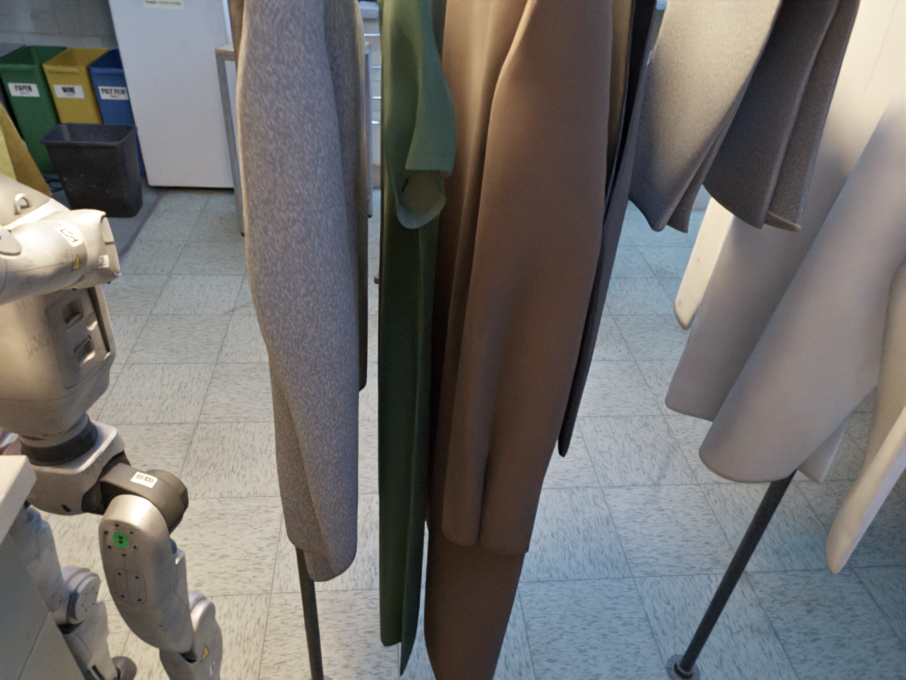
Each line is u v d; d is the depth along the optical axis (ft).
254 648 4.870
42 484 2.945
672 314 9.006
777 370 2.735
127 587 3.098
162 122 10.455
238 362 7.586
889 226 2.302
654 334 8.580
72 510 3.049
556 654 4.974
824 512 6.281
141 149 10.679
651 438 6.971
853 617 5.383
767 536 6.006
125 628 4.934
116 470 3.117
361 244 3.078
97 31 11.512
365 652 4.897
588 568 5.611
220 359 7.611
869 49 2.447
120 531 2.987
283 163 1.489
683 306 3.906
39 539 3.362
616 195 1.876
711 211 3.570
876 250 2.359
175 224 10.265
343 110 1.678
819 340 2.592
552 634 5.103
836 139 2.636
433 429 3.541
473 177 1.991
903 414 2.177
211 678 3.986
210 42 9.841
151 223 10.244
